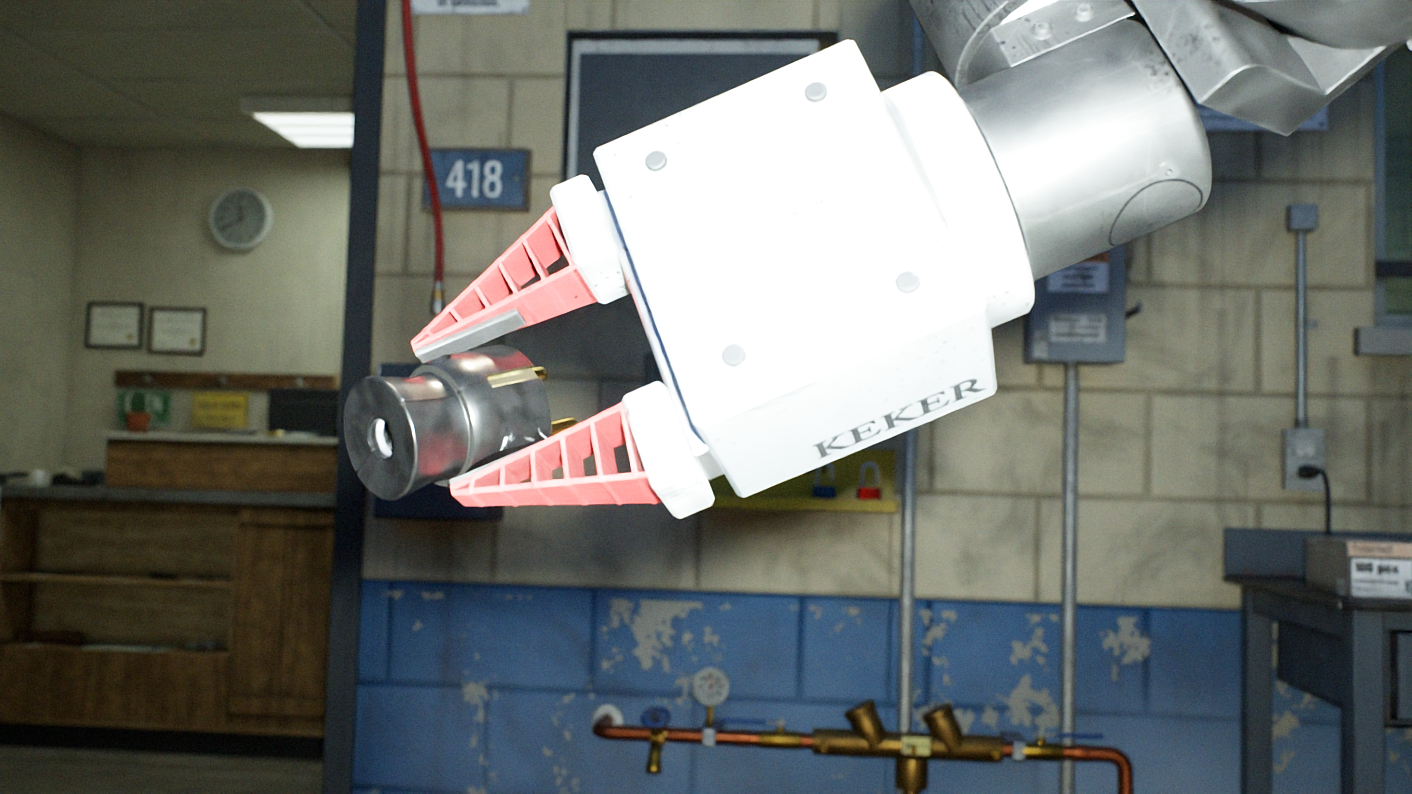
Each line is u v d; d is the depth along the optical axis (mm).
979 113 360
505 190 2783
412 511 2653
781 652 2695
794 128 372
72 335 6859
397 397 362
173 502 5079
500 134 2815
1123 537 2654
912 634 2623
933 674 2668
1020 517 2673
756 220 362
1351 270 2650
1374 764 2027
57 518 5348
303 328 6758
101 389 6827
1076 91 355
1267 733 2541
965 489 2685
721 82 2647
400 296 2810
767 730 2568
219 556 5281
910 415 378
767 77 381
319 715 4966
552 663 2732
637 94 2660
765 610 2703
